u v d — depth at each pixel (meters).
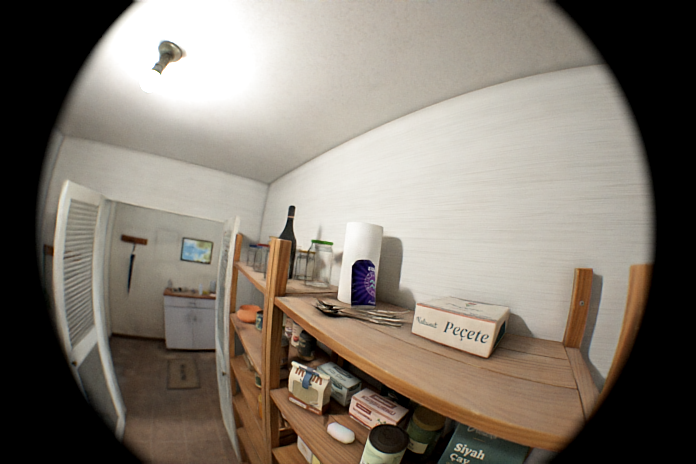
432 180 0.541
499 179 0.393
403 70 0.447
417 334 0.327
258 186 1.686
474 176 0.444
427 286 0.502
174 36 0.280
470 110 0.459
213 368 2.070
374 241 0.546
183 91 0.521
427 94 0.520
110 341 1.456
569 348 0.188
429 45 0.344
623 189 0.158
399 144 0.656
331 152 0.996
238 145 1.008
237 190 1.565
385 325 0.376
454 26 0.271
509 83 0.361
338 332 0.321
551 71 0.258
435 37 0.317
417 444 0.248
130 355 1.479
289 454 0.412
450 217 0.485
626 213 0.153
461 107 0.482
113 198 0.888
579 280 0.209
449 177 0.500
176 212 1.240
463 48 0.322
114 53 0.229
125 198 0.957
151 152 1.047
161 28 0.236
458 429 0.187
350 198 0.814
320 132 0.845
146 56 0.306
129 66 0.311
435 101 0.542
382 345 0.283
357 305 0.435
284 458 0.390
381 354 0.252
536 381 0.139
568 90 0.235
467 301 0.370
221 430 1.127
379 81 0.507
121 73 0.322
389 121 0.703
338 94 0.589
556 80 0.254
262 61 0.443
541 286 0.289
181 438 0.827
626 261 0.146
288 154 1.104
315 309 0.436
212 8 0.237
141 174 1.033
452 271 0.457
